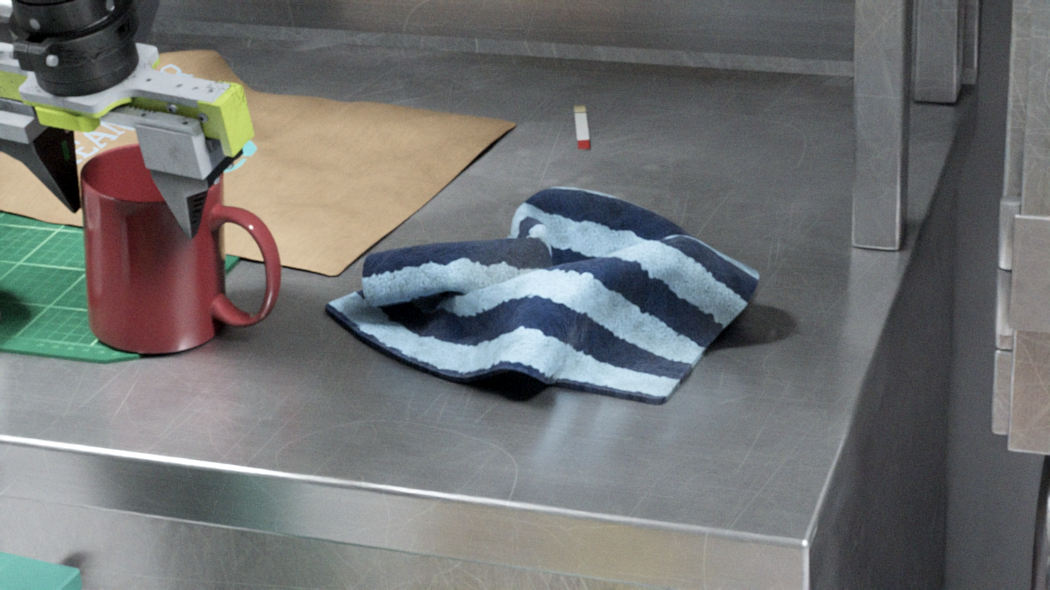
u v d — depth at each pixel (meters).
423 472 1.098
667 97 1.544
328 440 1.132
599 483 1.079
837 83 1.547
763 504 1.054
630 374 1.170
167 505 1.137
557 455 1.106
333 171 1.447
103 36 1.103
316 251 1.327
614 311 1.179
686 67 1.586
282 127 1.523
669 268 1.178
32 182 1.425
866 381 1.159
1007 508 1.694
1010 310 1.025
